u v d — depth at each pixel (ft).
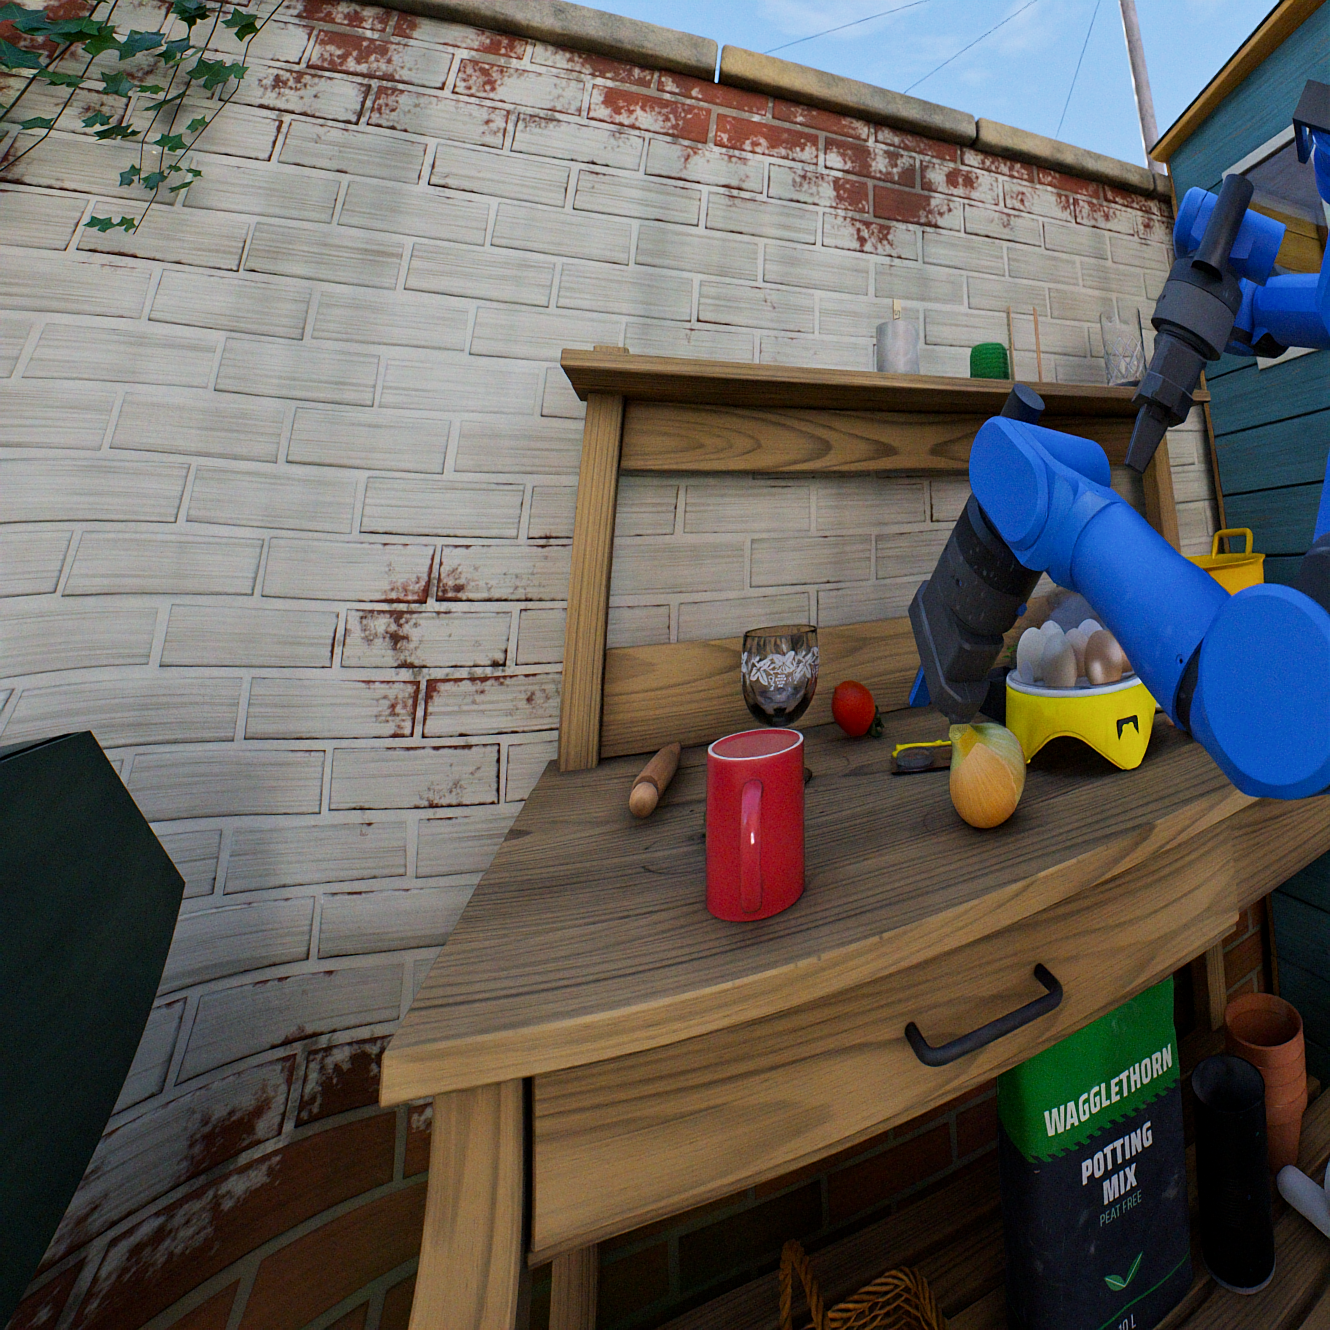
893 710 2.988
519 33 3.159
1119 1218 1.800
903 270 3.993
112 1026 1.134
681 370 2.483
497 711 2.343
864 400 3.186
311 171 2.493
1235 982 3.667
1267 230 2.073
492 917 1.202
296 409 2.243
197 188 2.208
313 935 1.785
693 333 3.221
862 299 3.793
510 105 3.058
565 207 3.070
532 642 2.483
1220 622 0.907
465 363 2.652
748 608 2.973
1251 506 4.393
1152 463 4.240
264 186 2.365
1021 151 4.699
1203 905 1.723
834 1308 1.666
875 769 2.223
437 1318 0.743
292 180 2.435
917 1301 1.735
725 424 2.992
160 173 2.047
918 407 3.449
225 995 1.611
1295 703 0.780
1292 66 4.371
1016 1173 1.833
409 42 2.866
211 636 1.876
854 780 2.126
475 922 1.173
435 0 2.884
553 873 1.426
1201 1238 1.956
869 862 1.538
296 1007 1.691
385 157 2.677
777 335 3.461
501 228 2.875
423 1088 0.780
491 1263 0.788
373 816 2.009
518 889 1.332
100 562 1.741
